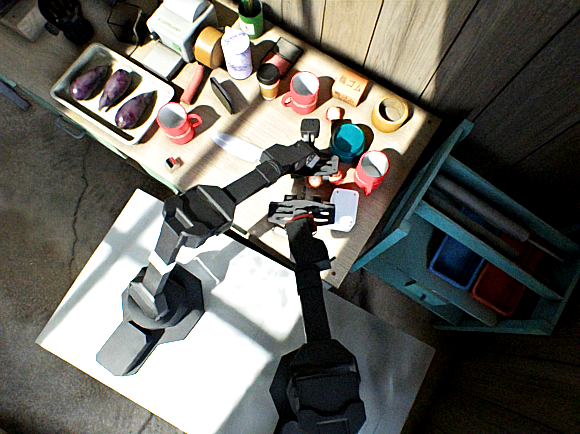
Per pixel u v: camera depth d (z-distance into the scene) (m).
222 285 1.049
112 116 1.164
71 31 1.174
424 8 0.903
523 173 1.192
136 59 1.212
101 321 1.026
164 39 1.149
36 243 1.890
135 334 0.967
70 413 1.722
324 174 1.004
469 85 1.019
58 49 1.217
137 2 1.259
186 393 0.988
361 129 1.166
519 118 1.018
